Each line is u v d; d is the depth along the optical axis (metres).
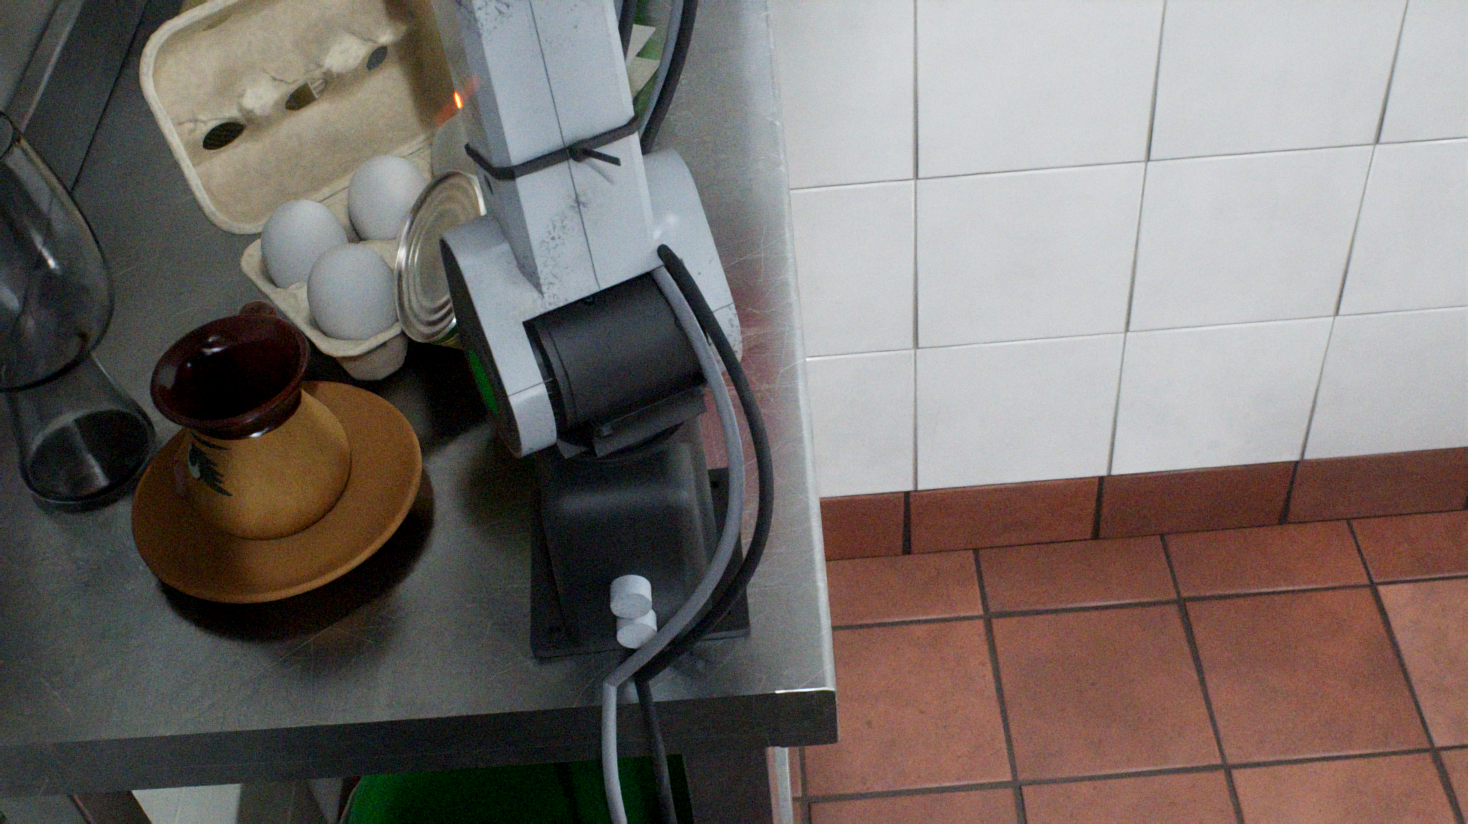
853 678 1.716
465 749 0.678
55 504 0.759
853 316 1.565
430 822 1.254
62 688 0.685
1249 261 1.532
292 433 0.694
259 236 0.885
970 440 1.691
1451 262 1.540
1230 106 1.406
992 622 1.751
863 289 1.541
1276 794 1.582
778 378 0.779
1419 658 1.676
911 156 1.434
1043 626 1.743
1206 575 1.771
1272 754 1.614
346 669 0.681
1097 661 1.707
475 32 0.518
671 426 0.634
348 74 0.842
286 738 0.668
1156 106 1.404
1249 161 1.449
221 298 0.852
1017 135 1.421
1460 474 1.758
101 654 0.696
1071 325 1.582
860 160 1.435
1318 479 1.755
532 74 0.533
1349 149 1.443
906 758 1.645
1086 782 1.609
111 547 0.738
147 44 0.771
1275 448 1.716
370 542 0.709
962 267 1.526
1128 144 1.432
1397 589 1.737
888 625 1.762
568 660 0.675
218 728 0.665
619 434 0.626
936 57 1.362
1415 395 1.667
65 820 0.763
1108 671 1.697
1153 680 1.685
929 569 1.806
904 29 1.342
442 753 0.679
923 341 1.590
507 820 1.320
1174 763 1.617
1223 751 1.622
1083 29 1.347
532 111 0.541
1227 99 1.401
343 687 0.674
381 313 0.763
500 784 1.293
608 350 0.598
